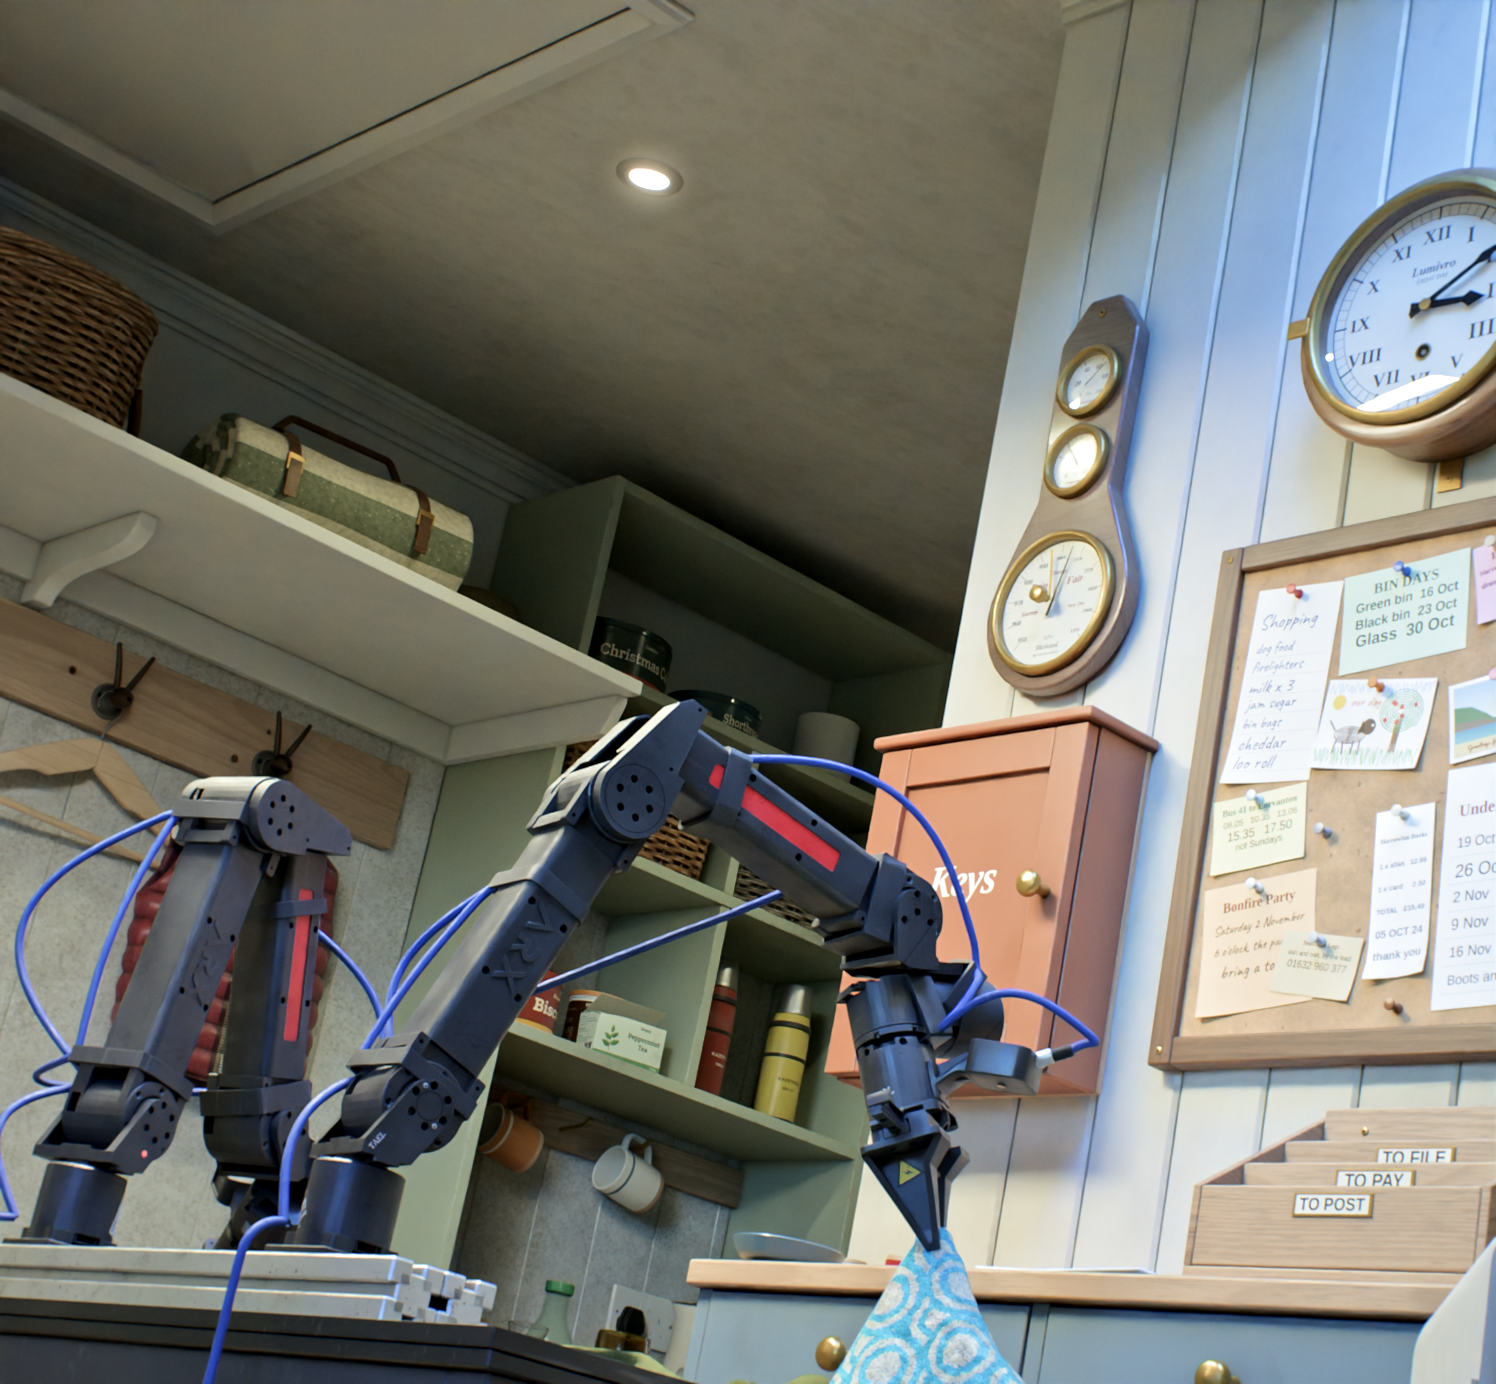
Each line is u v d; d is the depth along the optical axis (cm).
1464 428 246.7
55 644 412.2
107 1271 196.3
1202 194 289.5
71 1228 206.5
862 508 469.4
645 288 409.6
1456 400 244.3
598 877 195.0
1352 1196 209.0
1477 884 231.0
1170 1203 244.0
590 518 455.9
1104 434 282.4
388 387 456.8
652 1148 476.6
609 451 466.9
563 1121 464.6
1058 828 257.4
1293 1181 219.5
